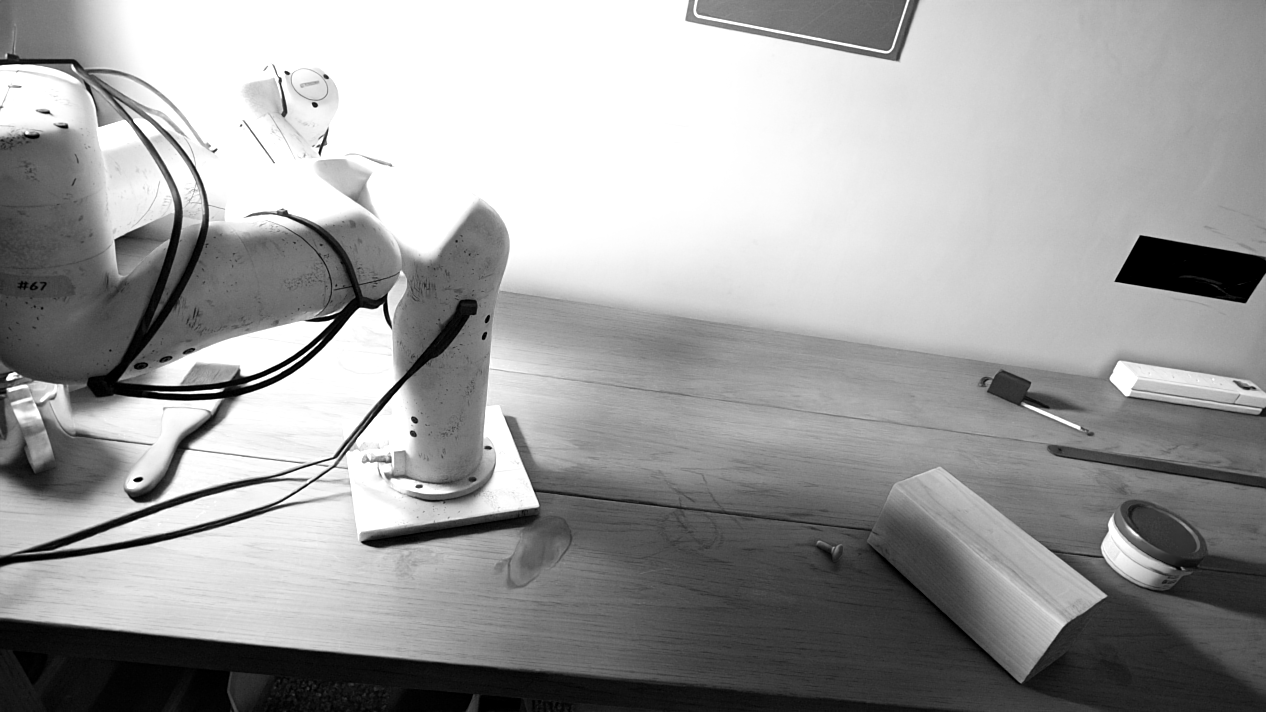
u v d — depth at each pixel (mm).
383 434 802
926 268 1235
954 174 1152
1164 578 872
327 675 656
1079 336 1310
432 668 654
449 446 774
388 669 653
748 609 758
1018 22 1039
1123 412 1245
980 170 1150
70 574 657
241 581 682
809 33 1040
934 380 1223
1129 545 878
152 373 901
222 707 1383
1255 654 828
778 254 1217
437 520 766
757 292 1253
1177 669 790
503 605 711
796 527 872
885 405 1132
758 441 1000
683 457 944
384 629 667
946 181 1158
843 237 1204
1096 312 1285
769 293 1254
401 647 655
